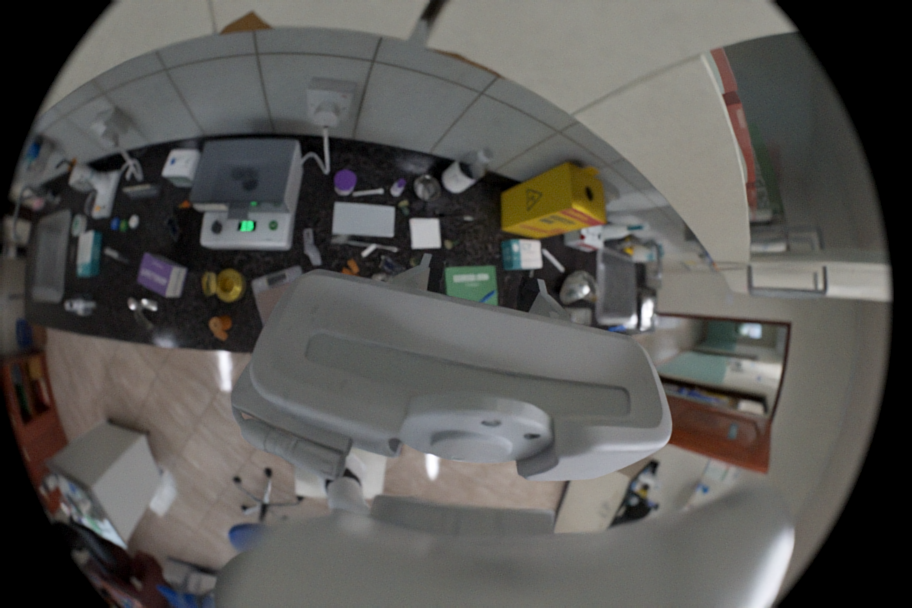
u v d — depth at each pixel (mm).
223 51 159
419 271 148
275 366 81
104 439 419
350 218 574
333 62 268
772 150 149
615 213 842
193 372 1017
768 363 2164
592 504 1954
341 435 82
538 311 156
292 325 96
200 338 439
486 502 1932
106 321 278
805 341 547
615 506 1697
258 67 228
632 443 68
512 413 71
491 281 753
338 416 75
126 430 636
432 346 101
